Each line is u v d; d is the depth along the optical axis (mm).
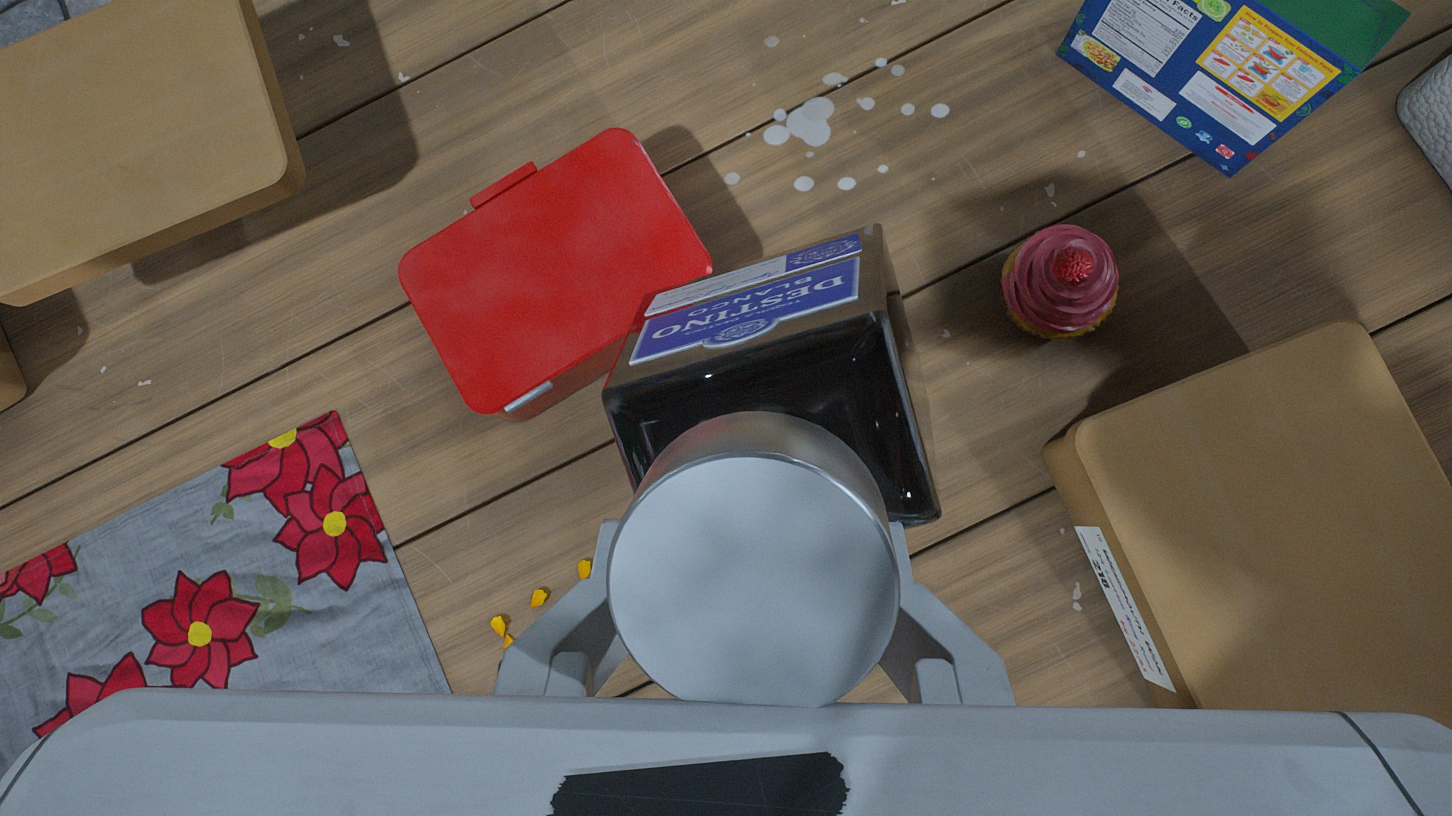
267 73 524
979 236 546
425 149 595
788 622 120
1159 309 529
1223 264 528
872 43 571
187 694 127
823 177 562
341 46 612
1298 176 531
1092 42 522
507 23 601
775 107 572
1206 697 414
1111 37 507
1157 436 433
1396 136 528
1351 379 427
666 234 505
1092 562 503
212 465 580
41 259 513
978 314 540
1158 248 534
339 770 116
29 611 579
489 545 553
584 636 148
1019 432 528
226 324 593
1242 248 528
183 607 568
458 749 118
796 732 119
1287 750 115
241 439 580
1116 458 433
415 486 563
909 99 563
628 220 508
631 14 592
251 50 517
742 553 119
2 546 588
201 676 560
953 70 563
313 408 578
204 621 565
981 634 514
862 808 110
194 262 602
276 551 566
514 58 597
